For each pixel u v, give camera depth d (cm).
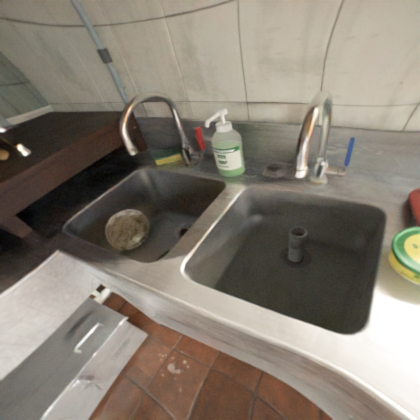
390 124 60.9
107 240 89.6
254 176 78.1
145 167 93.3
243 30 59.1
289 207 75.3
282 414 98.5
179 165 90.7
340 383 41.3
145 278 54.6
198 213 101.1
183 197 97.0
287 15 54.3
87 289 77.7
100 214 84.3
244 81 69.3
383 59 53.0
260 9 55.6
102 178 91.8
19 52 100.8
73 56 88.9
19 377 94.5
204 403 103.2
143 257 91.9
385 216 58.0
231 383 106.1
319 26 53.3
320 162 68.5
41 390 90.0
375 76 55.1
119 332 104.7
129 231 94.8
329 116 55.0
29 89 111.6
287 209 76.3
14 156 77.3
